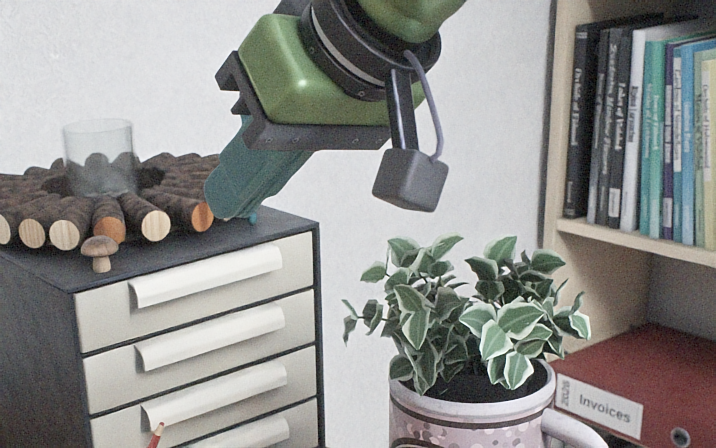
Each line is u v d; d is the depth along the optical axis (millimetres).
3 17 1151
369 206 1526
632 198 1581
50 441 1009
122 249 964
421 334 711
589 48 1581
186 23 1276
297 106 509
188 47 1287
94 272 907
